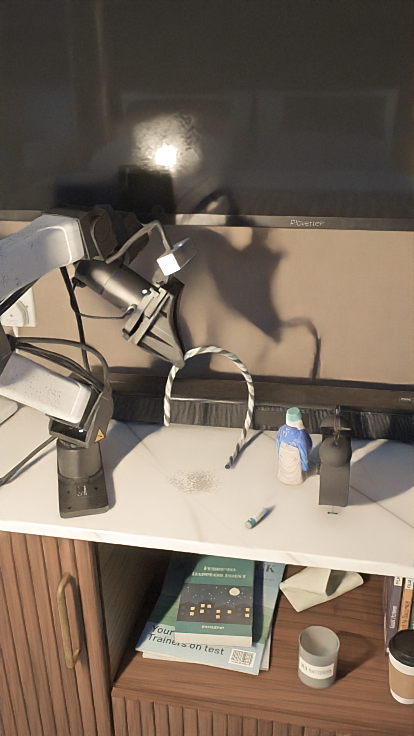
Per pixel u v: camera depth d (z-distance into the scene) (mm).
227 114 1020
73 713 1126
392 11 924
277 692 1088
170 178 1076
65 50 1028
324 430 1148
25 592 1032
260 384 1212
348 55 956
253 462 1097
